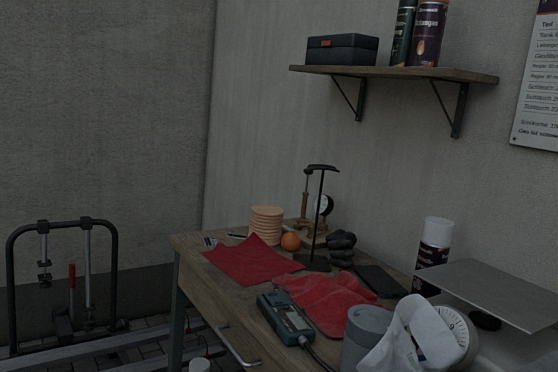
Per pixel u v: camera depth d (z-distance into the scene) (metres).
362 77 1.238
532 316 0.699
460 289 0.776
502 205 0.932
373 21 1.235
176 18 2.011
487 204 0.961
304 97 1.520
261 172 1.788
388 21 1.188
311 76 1.483
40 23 1.720
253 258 1.115
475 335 0.699
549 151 0.847
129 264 2.177
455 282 0.805
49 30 1.744
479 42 0.965
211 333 2.207
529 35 0.872
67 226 1.701
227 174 2.061
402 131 1.157
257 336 0.813
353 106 1.312
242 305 0.881
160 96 2.057
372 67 1.005
